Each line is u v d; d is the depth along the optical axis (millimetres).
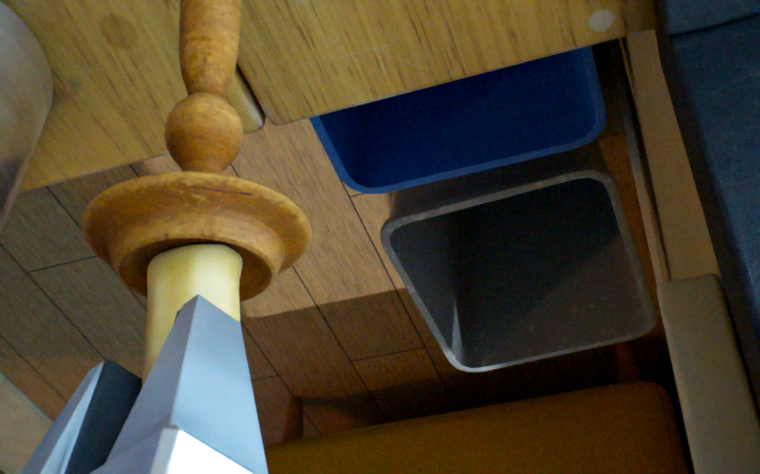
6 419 2211
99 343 2006
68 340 2001
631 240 1148
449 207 1113
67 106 370
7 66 324
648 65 603
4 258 1821
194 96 188
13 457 2330
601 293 1333
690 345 364
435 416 1935
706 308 372
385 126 1090
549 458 1776
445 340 1293
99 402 164
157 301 167
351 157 1042
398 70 355
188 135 184
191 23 198
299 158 1629
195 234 165
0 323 1963
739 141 277
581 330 1310
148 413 135
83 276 1855
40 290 1887
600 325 1303
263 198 168
